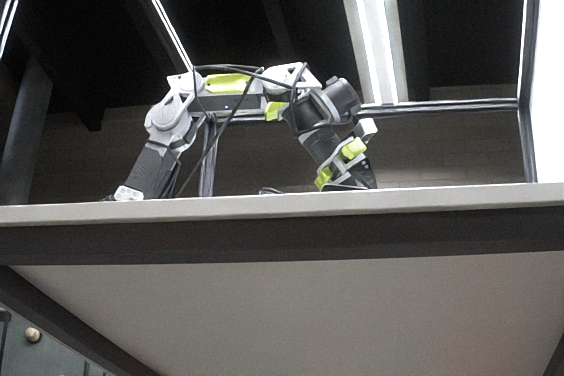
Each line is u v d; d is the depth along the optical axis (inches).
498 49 147.42
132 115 171.46
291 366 58.29
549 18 59.93
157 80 163.03
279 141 161.39
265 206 33.87
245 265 39.41
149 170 51.01
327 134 50.69
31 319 45.78
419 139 155.69
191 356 57.13
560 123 58.81
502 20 139.34
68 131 173.01
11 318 110.41
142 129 169.22
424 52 140.41
